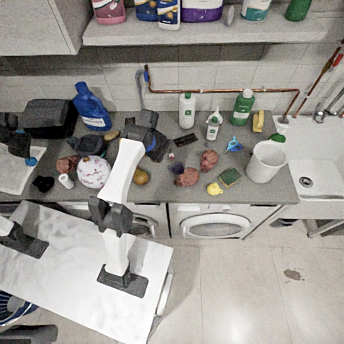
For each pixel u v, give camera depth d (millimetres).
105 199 507
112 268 659
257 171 949
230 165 1081
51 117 1103
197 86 1163
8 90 1220
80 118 1302
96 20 801
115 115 1306
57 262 847
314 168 1459
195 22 760
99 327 730
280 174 1043
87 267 833
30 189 1046
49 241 893
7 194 1035
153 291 782
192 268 1648
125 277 693
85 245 879
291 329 1427
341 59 1012
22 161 1133
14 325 1490
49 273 826
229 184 987
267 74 1090
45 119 1100
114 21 768
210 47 979
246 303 1514
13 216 959
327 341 1388
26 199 1028
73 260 849
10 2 603
